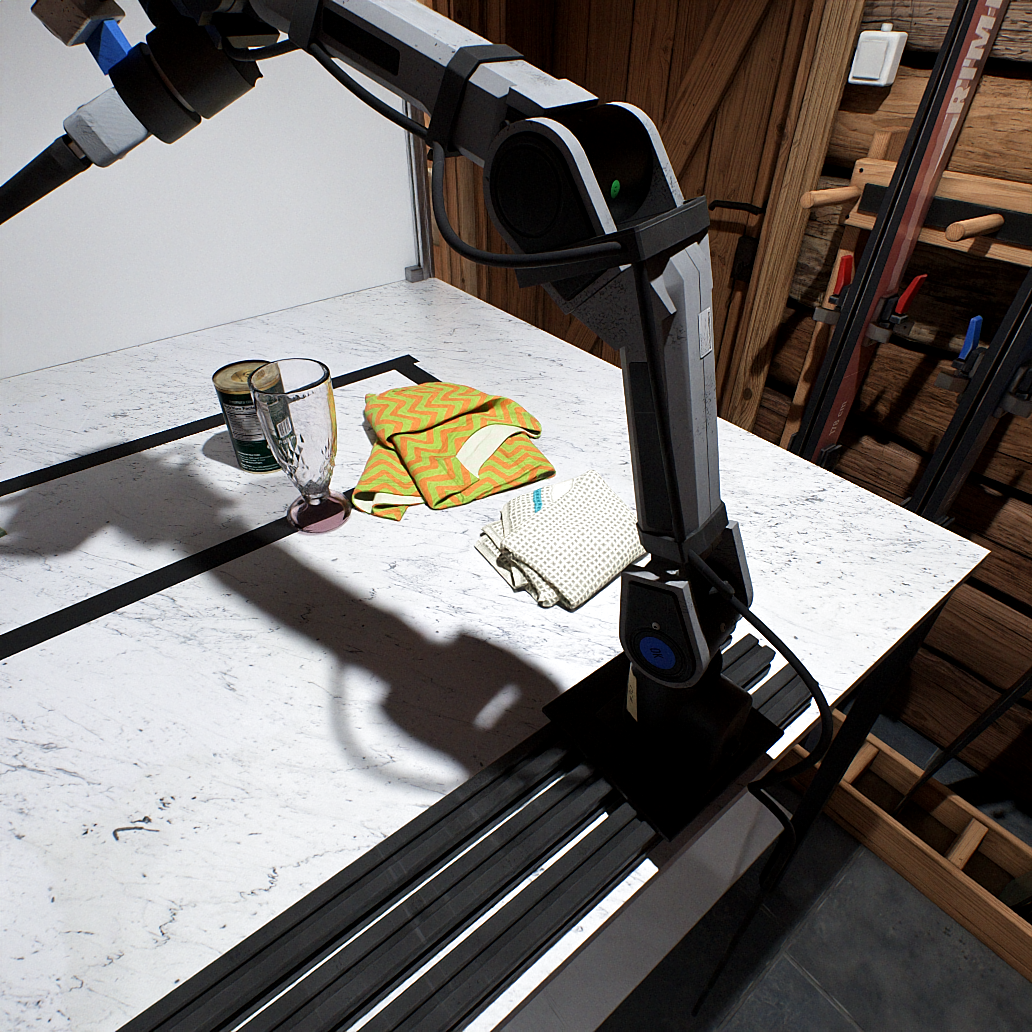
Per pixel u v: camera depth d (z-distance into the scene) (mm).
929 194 997
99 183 1026
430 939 417
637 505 411
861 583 709
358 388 1050
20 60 905
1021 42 956
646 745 510
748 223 1553
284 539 763
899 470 1343
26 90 923
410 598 690
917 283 1017
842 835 1384
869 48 1062
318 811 511
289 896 463
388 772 537
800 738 578
